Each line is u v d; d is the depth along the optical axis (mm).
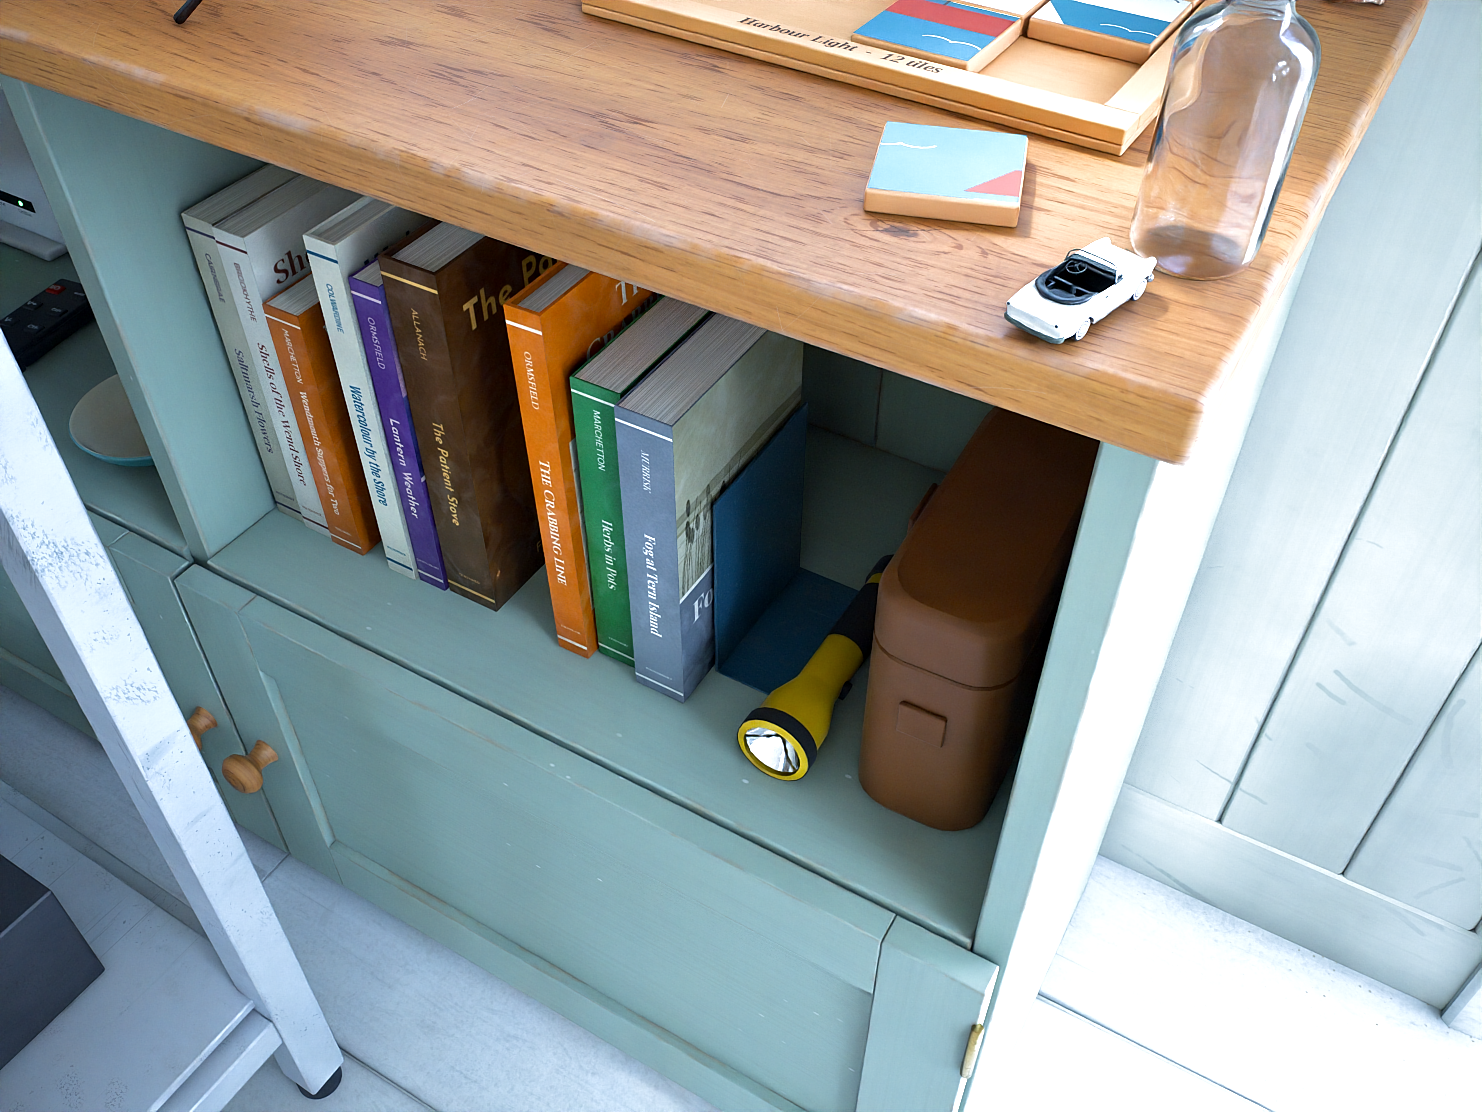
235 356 758
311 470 786
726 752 709
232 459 804
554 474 661
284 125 475
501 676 747
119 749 663
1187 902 1077
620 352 636
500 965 930
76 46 518
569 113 476
